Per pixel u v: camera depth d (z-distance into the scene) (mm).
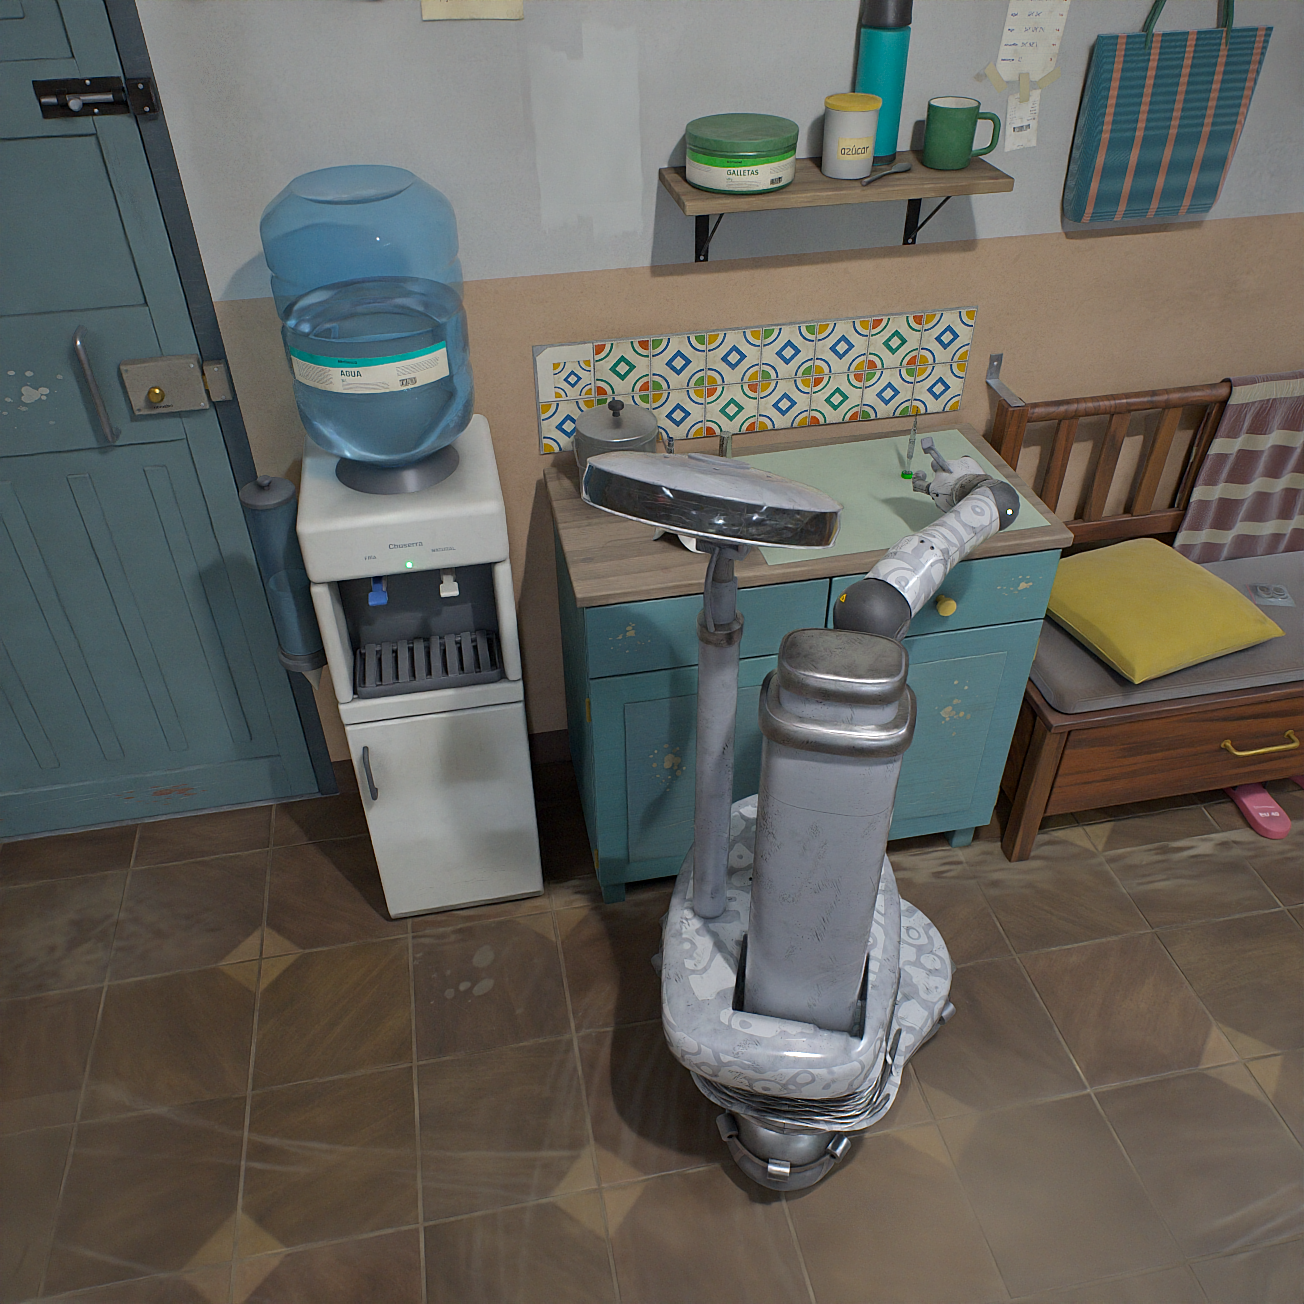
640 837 2114
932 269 2026
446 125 1726
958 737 2113
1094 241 2053
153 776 2405
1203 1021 2042
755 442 2176
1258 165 2023
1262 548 2440
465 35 1656
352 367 1532
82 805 2416
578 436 1894
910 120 1856
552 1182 1826
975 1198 1796
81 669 2212
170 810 2472
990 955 2162
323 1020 2070
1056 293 2103
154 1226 1780
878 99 1713
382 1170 1846
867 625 1377
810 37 1748
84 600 2126
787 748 1252
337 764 2476
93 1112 1934
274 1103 1942
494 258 1864
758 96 1787
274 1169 1850
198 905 2286
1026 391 2224
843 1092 1539
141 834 2442
